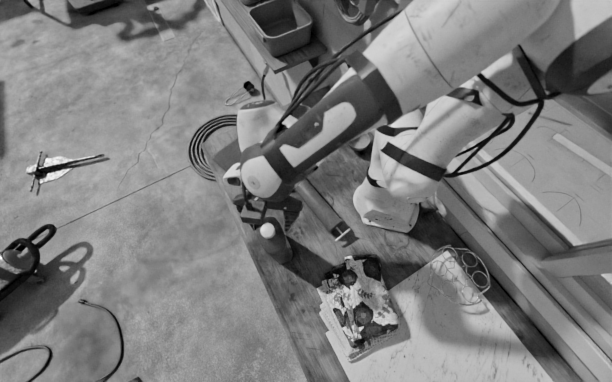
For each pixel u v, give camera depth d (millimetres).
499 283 751
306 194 815
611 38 208
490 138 392
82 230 1743
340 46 894
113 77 2411
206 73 2391
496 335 673
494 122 388
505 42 230
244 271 1586
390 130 520
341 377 646
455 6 223
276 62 943
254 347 1406
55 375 1380
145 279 1586
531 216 599
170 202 1813
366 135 928
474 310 700
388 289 733
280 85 1851
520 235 623
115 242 1698
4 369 1401
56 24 2823
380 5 648
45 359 1415
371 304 668
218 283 1560
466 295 717
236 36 2406
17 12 2955
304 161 326
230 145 968
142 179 1905
